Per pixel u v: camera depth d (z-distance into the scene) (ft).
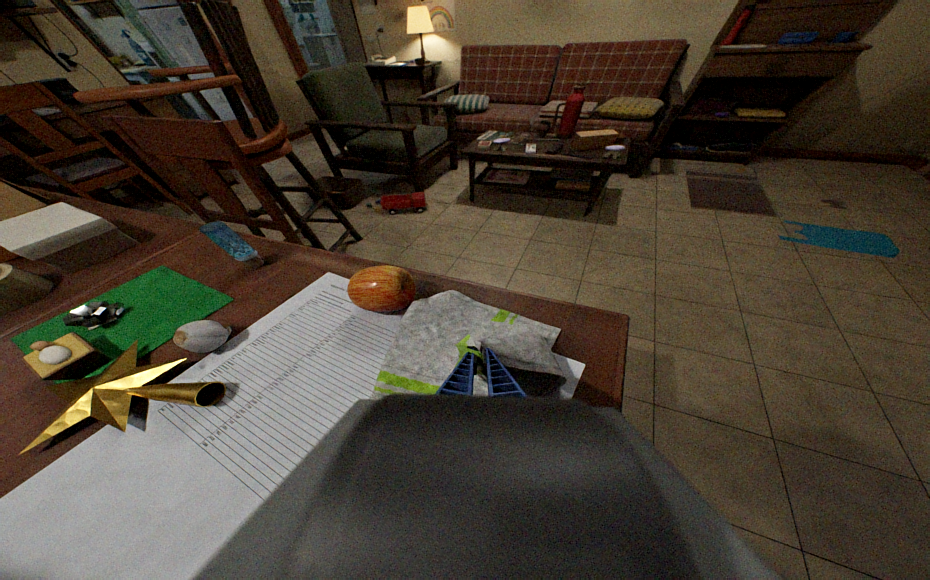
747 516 2.320
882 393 2.949
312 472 0.171
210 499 0.723
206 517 0.697
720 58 5.433
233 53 2.517
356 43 11.683
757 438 2.716
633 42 5.858
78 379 0.964
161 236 1.666
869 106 5.866
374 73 7.822
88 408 0.870
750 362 3.269
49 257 1.361
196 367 1.007
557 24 6.344
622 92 6.489
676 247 4.812
